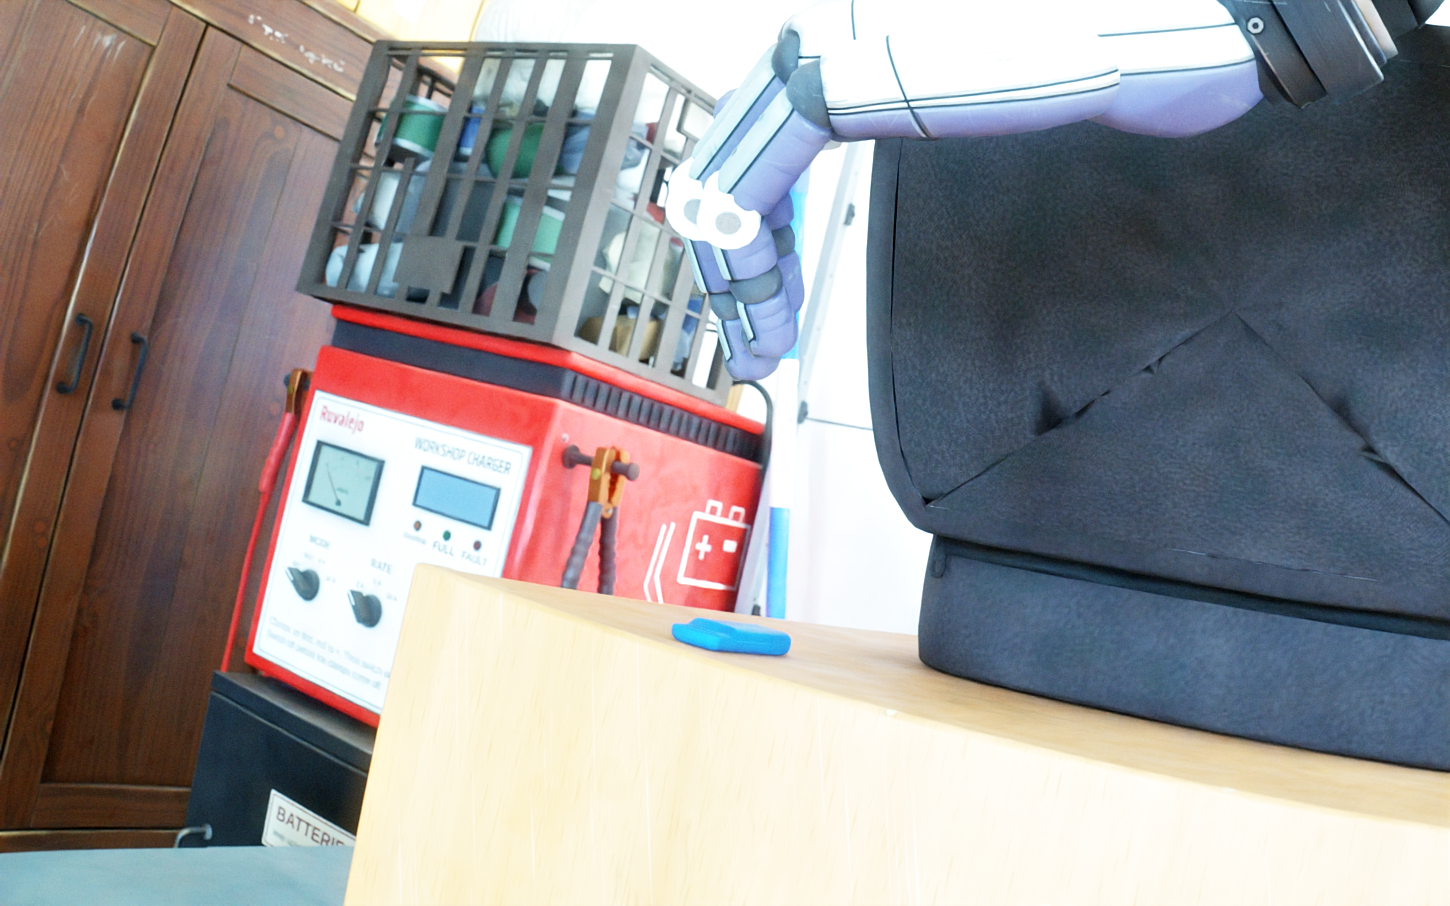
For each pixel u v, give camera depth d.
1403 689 0.420
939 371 0.469
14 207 1.514
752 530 1.566
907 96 0.286
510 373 1.314
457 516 1.267
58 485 1.569
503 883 0.356
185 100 1.742
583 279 1.289
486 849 0.363
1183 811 0.295
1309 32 0.277
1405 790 0.343
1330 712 0.426
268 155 1.889
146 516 1.705
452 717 0.383
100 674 1.622
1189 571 0.438
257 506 1.885
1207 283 0.427
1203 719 0.441
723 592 1.519
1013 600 0.480
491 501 1.256
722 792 0.341
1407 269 0.400
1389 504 0.407
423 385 1.346
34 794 1.511
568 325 1.274
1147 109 0.288
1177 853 0.291
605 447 1.265
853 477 1.523
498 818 0.365
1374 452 0.408
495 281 1.373
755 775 0.339
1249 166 0.418
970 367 0.464
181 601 1.754
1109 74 0.285
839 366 1.580
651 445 1.394
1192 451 0.433
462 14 2.211
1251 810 0.289
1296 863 0.280
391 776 0.385
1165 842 0.293
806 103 0.291
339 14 1.971
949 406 0.469
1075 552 0.455
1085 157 0.441
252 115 1.858
